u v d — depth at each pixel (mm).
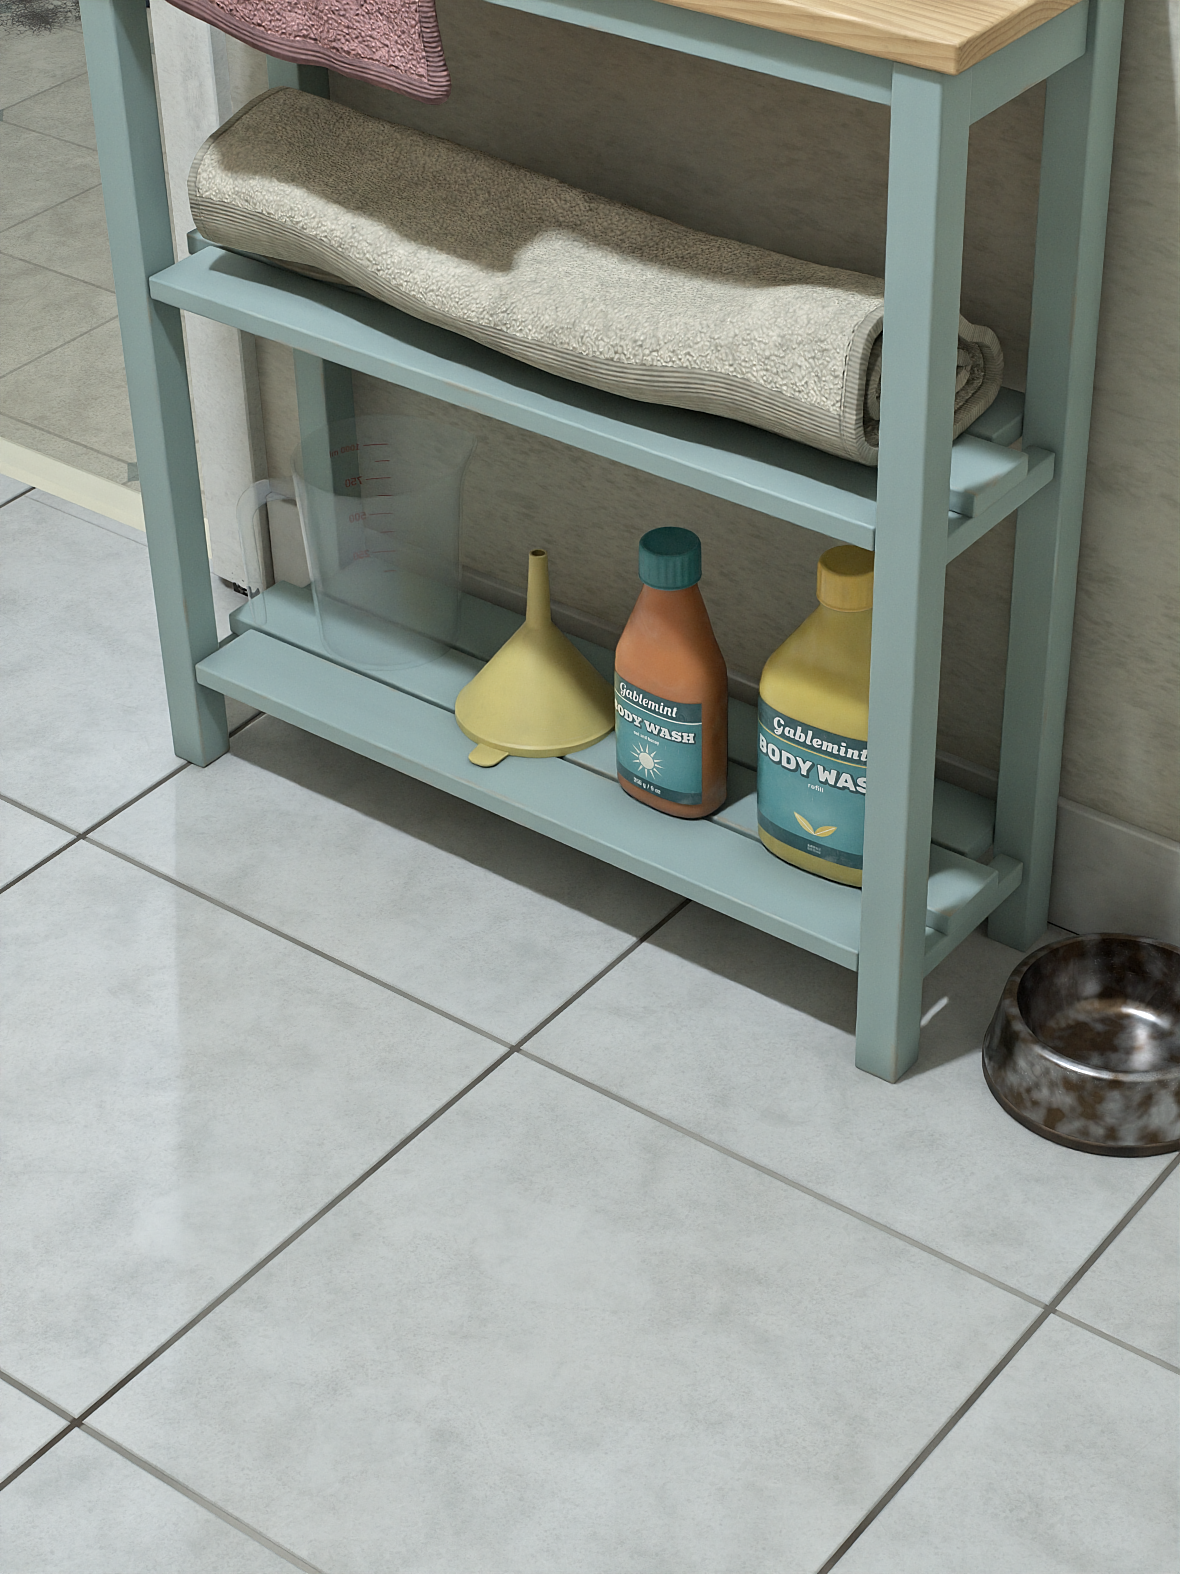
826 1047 1846
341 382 2085
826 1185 1744
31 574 2337
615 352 1670
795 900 1823
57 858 2027
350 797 2078
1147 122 1608
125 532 2387
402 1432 1593
